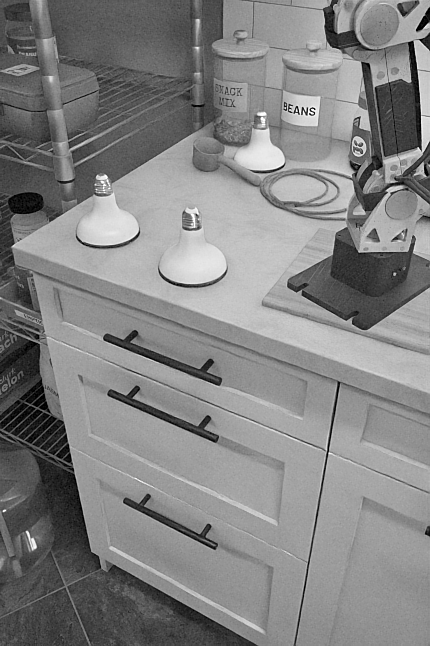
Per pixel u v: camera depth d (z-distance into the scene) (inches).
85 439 45.60
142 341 36.63
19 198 55.50
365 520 35.35
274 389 33.25
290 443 34.48
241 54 43.08
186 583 50.77
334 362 28.40
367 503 34.48
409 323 29.84
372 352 28.67
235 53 43.09
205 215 38.81
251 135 43.66
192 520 44.25
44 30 34.55
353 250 30.39
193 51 48.71
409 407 28.93
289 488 36.71
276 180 42.53
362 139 42.11
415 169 27.40
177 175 43.29
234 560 44.98
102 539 53.47
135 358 37.32
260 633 48.38
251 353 32.19
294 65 41.42
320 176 42.94
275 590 43.78
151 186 41.93
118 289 33.14
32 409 75.39
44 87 36.51
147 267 34.15
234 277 33.43
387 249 29.74
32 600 56.70
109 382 40.07
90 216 35.91
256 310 31.14
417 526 33.48
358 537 36.49
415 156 27.01
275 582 43.20
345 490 34.32
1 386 64.78
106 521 51.86
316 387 31.19
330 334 29.68
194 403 36.83
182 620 55.35
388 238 29.37
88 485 49.32
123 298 33.34
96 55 55.88
